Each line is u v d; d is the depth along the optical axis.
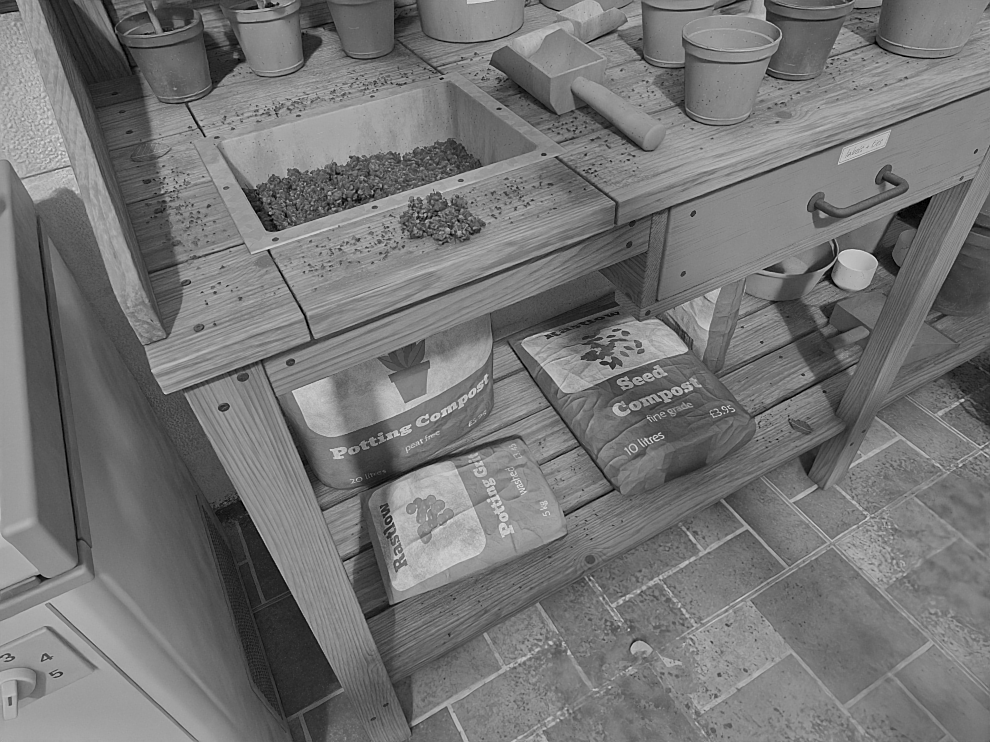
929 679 1.158
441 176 0.747
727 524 1.388
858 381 1.239
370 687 0.953
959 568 1.295
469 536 1.069
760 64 0.636
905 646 1.198
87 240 1.004
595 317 1.470
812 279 1.515
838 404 1.338
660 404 1.214
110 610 0.553
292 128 0.734
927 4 0.734
